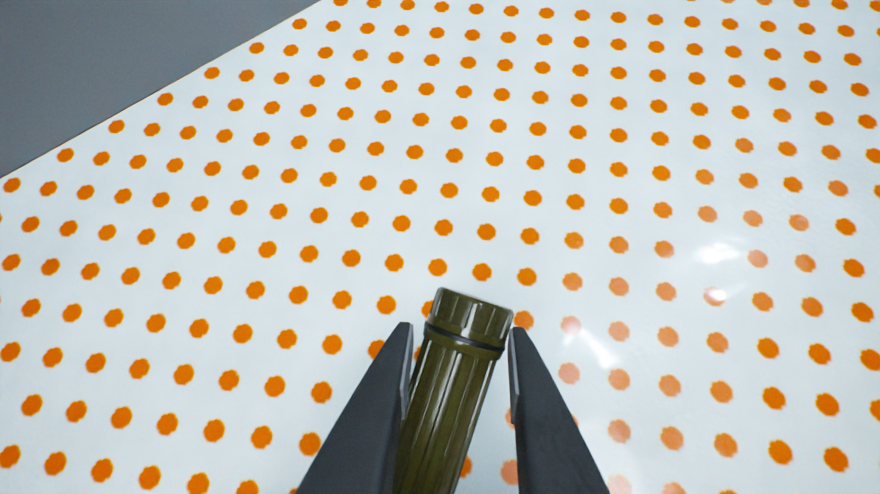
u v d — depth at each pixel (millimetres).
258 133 373
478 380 178
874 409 280
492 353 177
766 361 293
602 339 302
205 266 332
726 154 349
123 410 297
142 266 334
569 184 345
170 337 314
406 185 350
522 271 321
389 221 339
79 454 288
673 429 281
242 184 356
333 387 297
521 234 331
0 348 315
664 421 282
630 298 311
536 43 396
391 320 312
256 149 367
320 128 372
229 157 365
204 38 385
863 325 299
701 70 379
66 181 363
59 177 364
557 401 162
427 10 415
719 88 372
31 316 323
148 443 289
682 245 324
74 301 326
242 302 321
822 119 357
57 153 373
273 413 293
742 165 345
